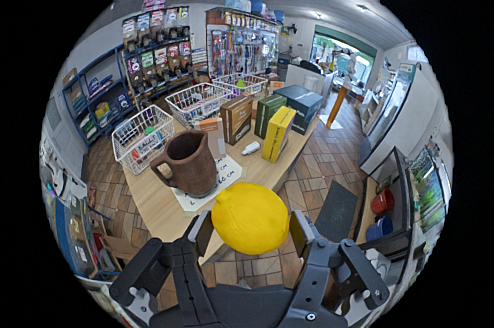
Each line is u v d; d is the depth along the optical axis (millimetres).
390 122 817
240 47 1892
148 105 1543
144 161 443
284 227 83
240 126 491
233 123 438
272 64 2869
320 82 1447
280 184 1109
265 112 455
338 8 840
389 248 453
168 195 370
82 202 426
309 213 1100
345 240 55
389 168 1037
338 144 1780
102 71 1143
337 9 914
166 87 2674
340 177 1375
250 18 1535
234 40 1664
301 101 493
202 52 2881
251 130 591
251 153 502
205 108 524
